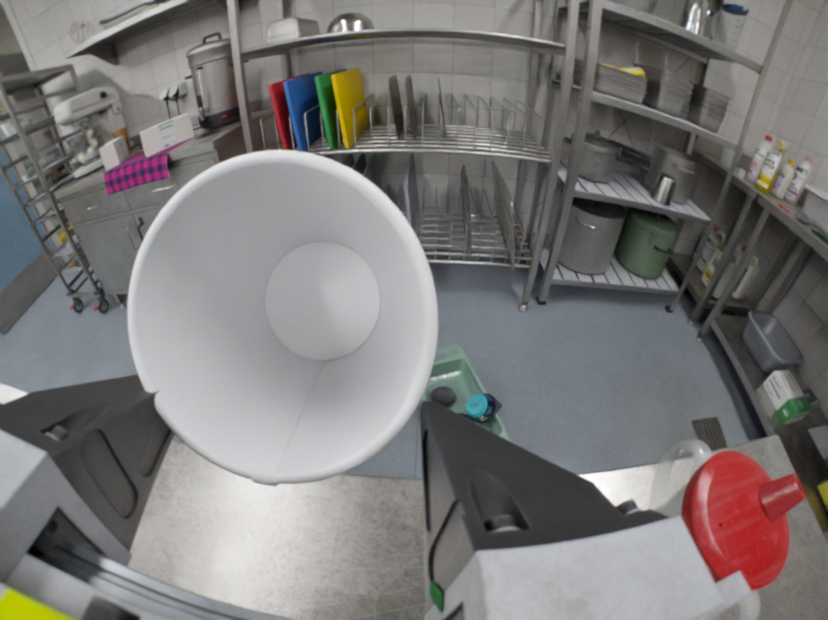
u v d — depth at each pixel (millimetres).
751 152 1244
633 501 53
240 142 1182
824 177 845
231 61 1029
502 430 1119
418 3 1058
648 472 212
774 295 1246
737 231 1135
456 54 1236
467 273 1851
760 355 1107
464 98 1369
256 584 161
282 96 1061
